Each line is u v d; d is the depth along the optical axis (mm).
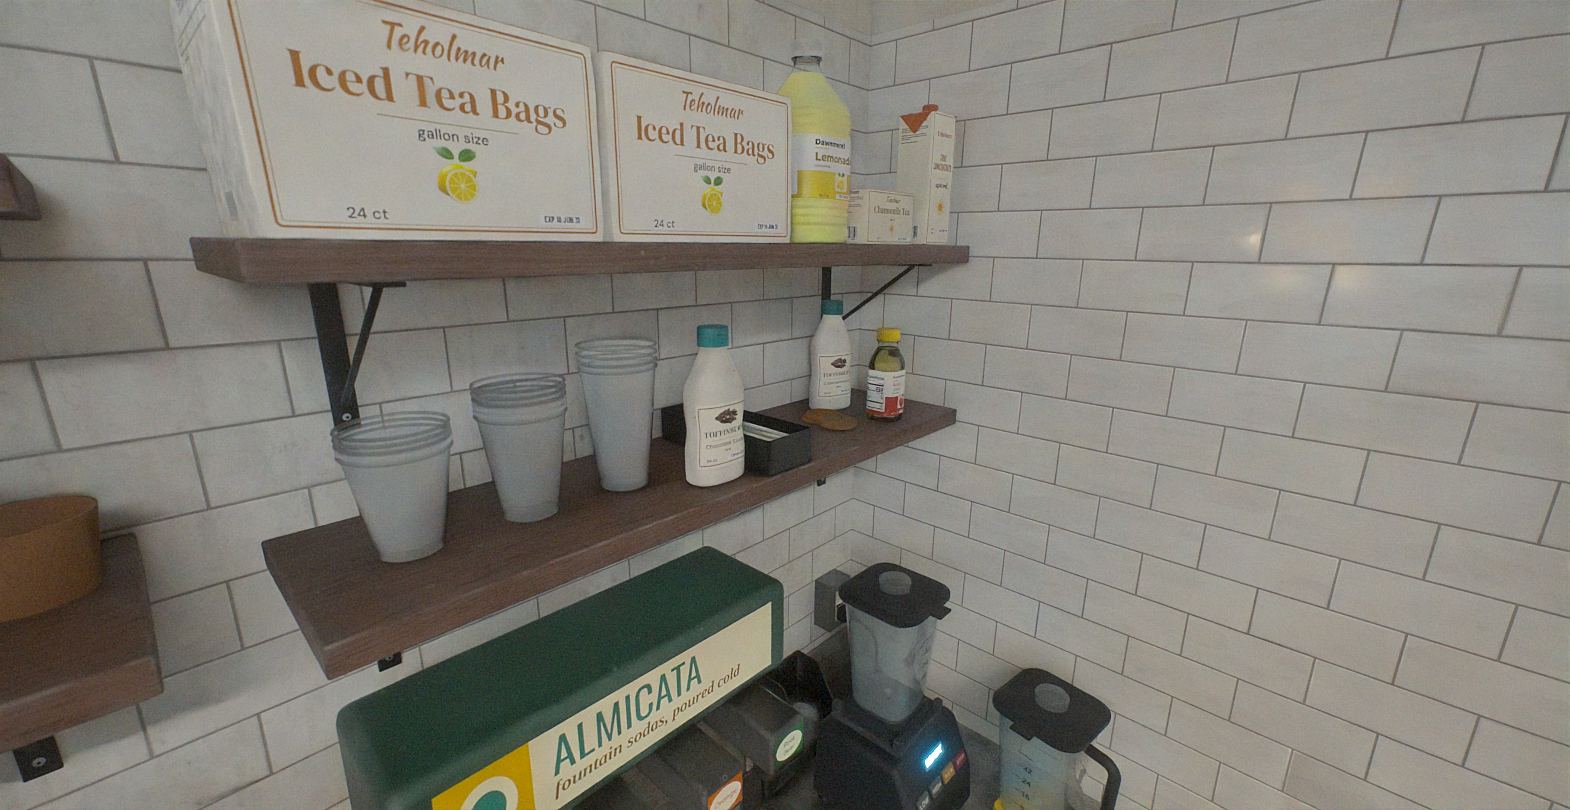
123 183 535
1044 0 986
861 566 1471
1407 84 745
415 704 677
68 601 465
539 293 814
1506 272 721
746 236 758
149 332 561
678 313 985
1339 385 832
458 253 494
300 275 424
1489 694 794
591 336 881
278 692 682
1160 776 1086
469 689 699
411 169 486
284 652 679
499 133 529
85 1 504
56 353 526
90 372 541
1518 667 774
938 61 1121
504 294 782
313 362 650
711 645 834
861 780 1069
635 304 924
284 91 425
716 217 718
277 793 701
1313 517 876
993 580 1238
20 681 384
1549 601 746
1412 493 805
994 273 1122
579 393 883
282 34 420
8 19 477
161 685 413
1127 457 1027
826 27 1111
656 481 812
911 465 1322
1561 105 674
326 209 453
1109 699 1121
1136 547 1042
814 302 1223
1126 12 916
